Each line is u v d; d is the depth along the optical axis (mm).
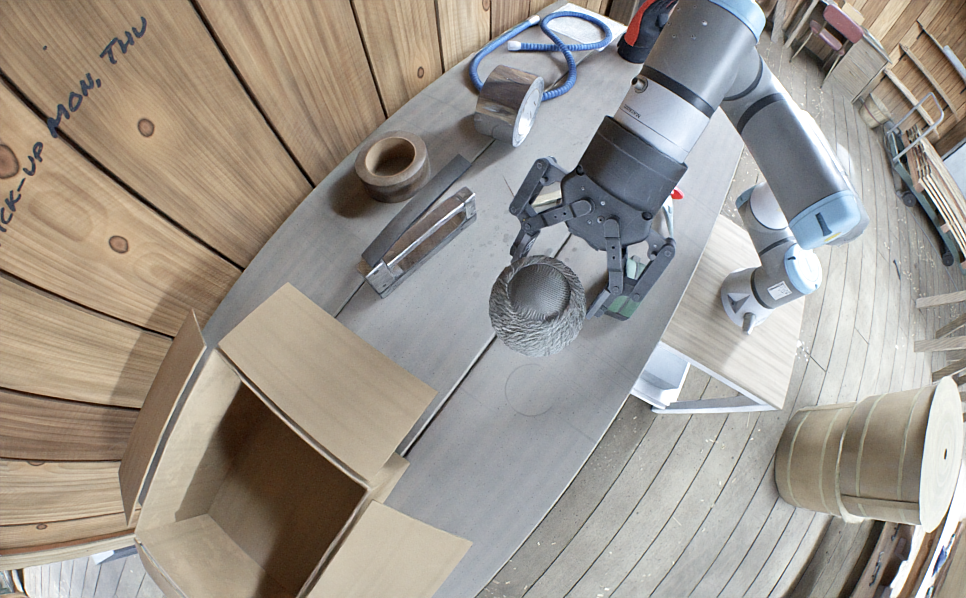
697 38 161
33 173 127
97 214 229
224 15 231
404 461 407
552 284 303
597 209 274
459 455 424
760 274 544
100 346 297
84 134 168
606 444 1206
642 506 1134
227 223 434
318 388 303
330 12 344
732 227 698
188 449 304
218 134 334
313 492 401
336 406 298
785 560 1003
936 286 1413
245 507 387
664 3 479
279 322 331
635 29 553
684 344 623
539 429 433
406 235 430
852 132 1812
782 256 482
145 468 250
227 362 294
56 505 224
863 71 1597
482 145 554
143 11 146
